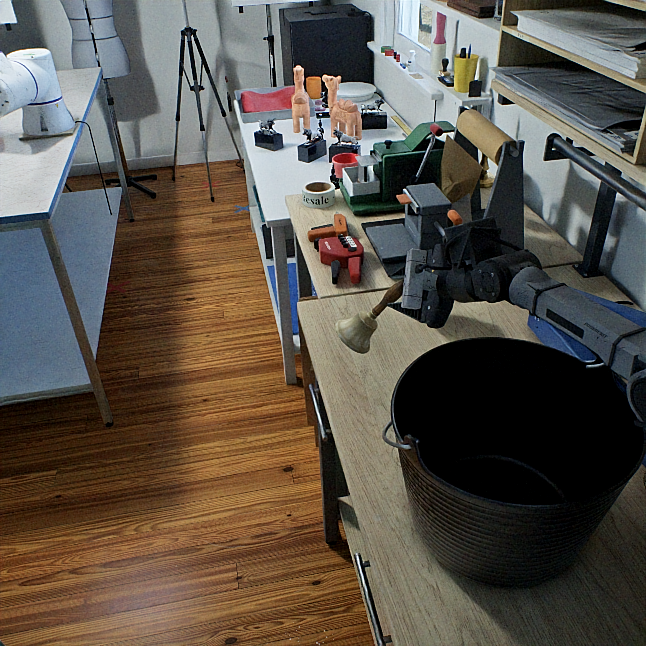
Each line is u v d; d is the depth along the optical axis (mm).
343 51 3331
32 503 2154
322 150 2615
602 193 1451
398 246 1655
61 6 4001
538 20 1095
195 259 3514
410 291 959
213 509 2105
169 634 1759
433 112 2630
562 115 1034
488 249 895
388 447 1115
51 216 1989
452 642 828
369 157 1895
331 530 1935
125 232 3822
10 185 2098
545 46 1072
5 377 2358
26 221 1930
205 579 1894
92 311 2705
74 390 2318
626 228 1478
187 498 2147
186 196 4230
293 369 2569
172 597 1850
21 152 2361
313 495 2137
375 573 920
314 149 2571
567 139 1357
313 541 1988
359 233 1789
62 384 2312
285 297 2366
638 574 897
